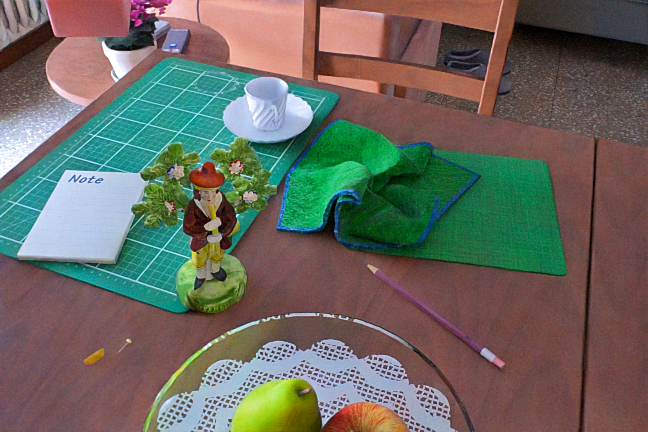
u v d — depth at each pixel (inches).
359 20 58.44
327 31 59.94
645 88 96.86
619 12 94.72
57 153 31.41
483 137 33.32
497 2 41.20
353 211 26.50
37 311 24.02
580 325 24.00
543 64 102.02
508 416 21.06
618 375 22.35
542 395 21.68
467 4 42.11
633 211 29.05
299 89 36.47
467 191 29.81
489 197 29.50
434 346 23.14
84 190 28.80
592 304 24.81
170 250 26.47
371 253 26.69
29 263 25.86
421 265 26.22
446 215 28.49
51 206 27.93
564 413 21.18
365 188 26.34
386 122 34.23
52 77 53.62
